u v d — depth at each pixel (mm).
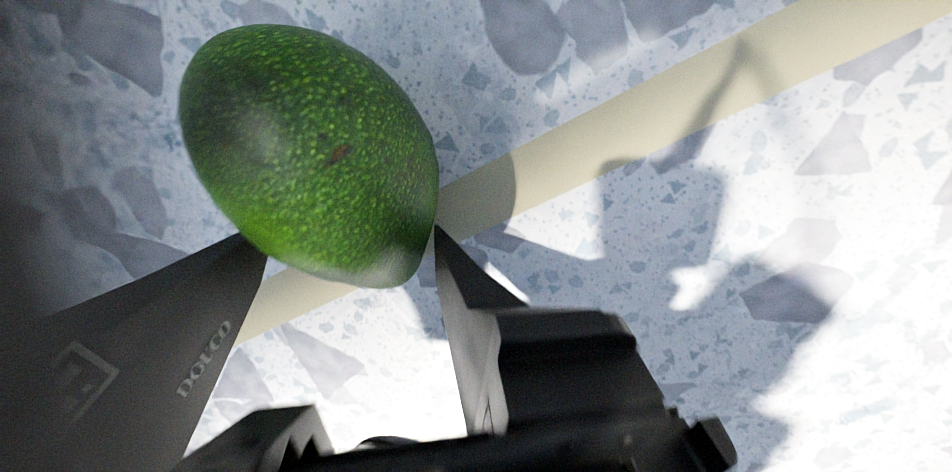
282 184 71
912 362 173
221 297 94
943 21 108
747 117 125
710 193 138
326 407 216
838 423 197
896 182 132
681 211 143
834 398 188
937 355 170
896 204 136
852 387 183
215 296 92
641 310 167
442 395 205
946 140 124
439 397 206
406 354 190
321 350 193
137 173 149
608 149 132
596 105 126
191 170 146
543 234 151
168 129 139
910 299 156
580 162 135
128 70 129
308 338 189
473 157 137
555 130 130
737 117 125
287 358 197
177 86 131
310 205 75
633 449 63
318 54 71
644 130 128
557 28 115
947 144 125
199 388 89
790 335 169
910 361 173
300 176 71
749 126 126
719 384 188
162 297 76
